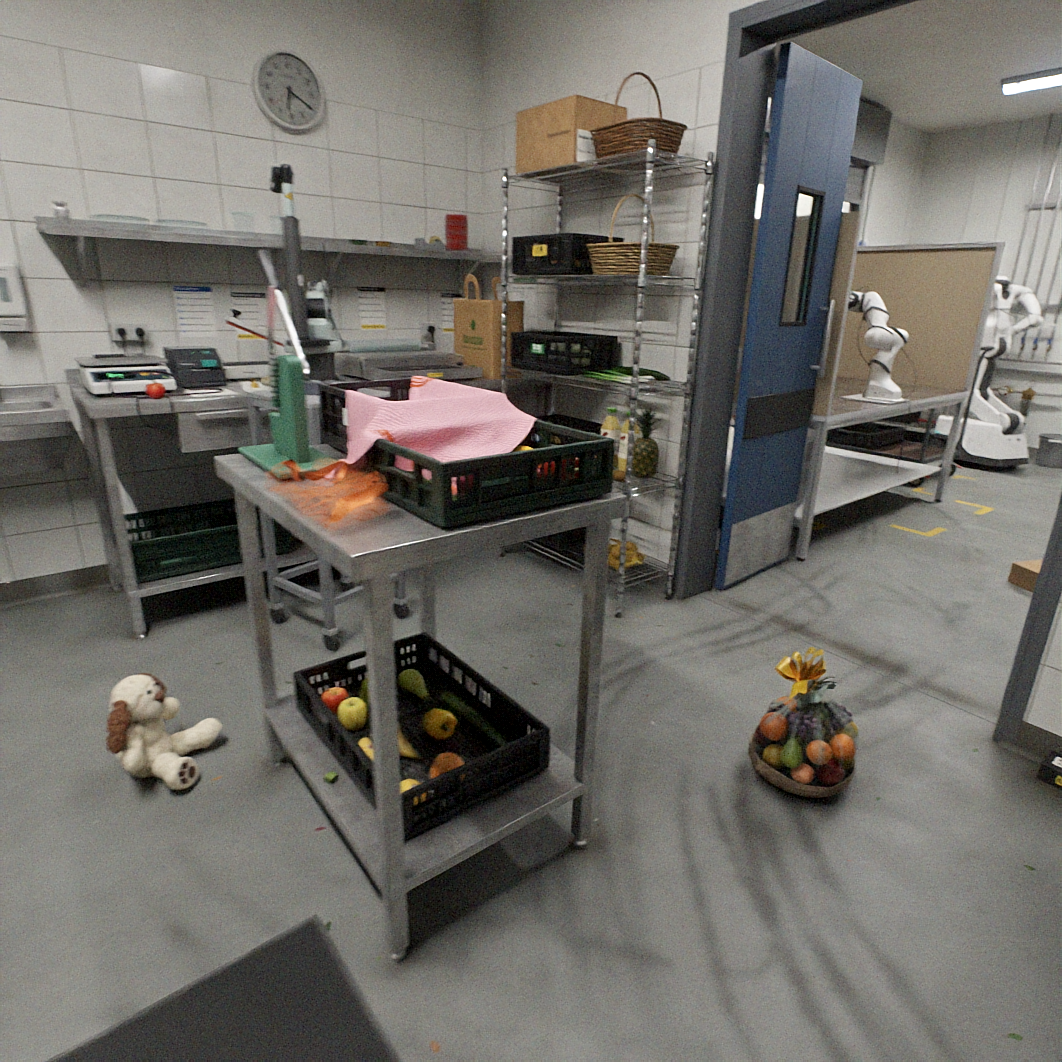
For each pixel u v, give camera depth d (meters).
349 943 1.410
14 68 2.412
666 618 2.882
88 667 2.397
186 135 2.778
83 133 2.577
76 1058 1.182
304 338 2.303
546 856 1.642
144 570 2.600
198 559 2.704
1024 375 6.067
